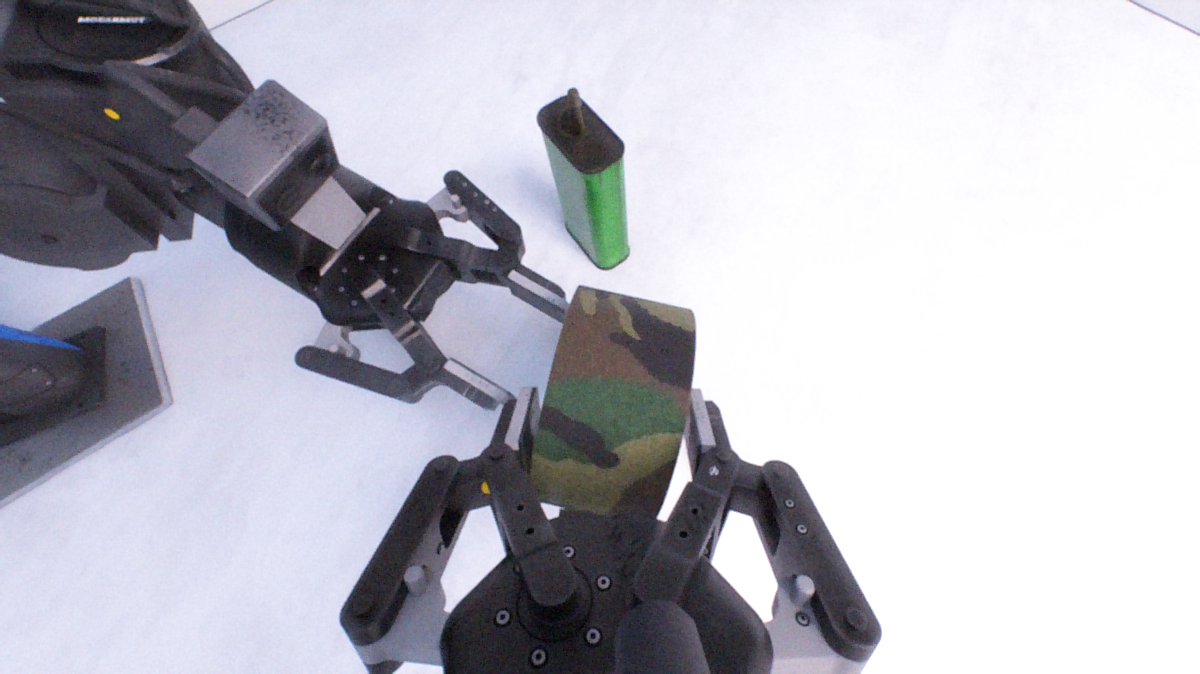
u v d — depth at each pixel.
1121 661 0.263
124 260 0.248
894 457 0.316
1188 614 0.269
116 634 0.318
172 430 0.373
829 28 0.480
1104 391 0.320
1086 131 0.403
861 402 0.332
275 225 0.184
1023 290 0.353
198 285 0.427
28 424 0.371
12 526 0.354
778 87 0.455
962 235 0.375
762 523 0.156
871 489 0.309
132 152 0.208
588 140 0.289
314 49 0.544
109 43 0.176
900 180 0.401
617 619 0.112
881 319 0.354
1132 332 0.333
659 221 0.407
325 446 0.356
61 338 0.407
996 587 0.282
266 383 0.381
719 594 0.117
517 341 0.375
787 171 0.415
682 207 0.411
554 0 0.539
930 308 0.354
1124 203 0.373
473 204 0.251
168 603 0.322
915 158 0.408
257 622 0.313
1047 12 0.460
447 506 0.158
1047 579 0.281
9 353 0.335
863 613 0.110
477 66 0.507
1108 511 0.292
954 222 0.380
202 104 0.199
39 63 0.169
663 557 0.117
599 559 0.126
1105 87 0.419
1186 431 0.306
